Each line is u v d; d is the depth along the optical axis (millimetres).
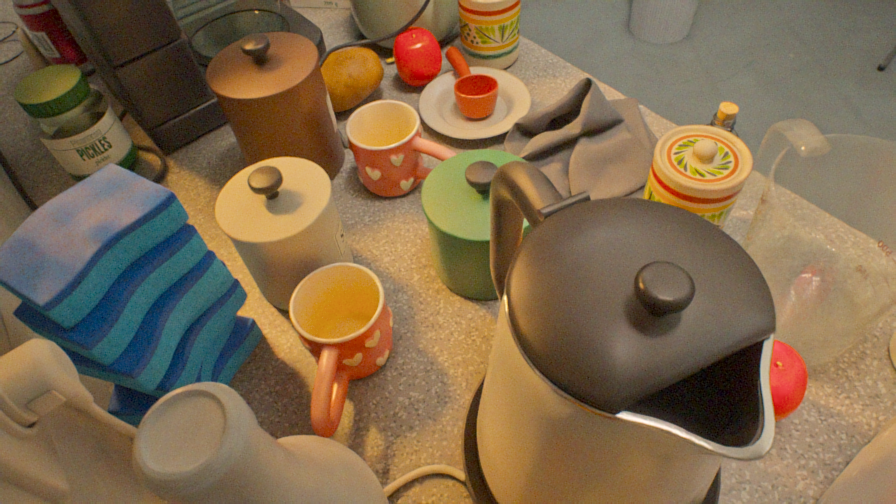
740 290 255
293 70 539
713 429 366
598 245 274
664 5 2147
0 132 734
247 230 453
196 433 170
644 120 656
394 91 724
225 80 537
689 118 1992
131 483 410
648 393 234
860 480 324
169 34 600
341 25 829
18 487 270
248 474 179
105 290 356
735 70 2134
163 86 627
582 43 2312
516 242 402
